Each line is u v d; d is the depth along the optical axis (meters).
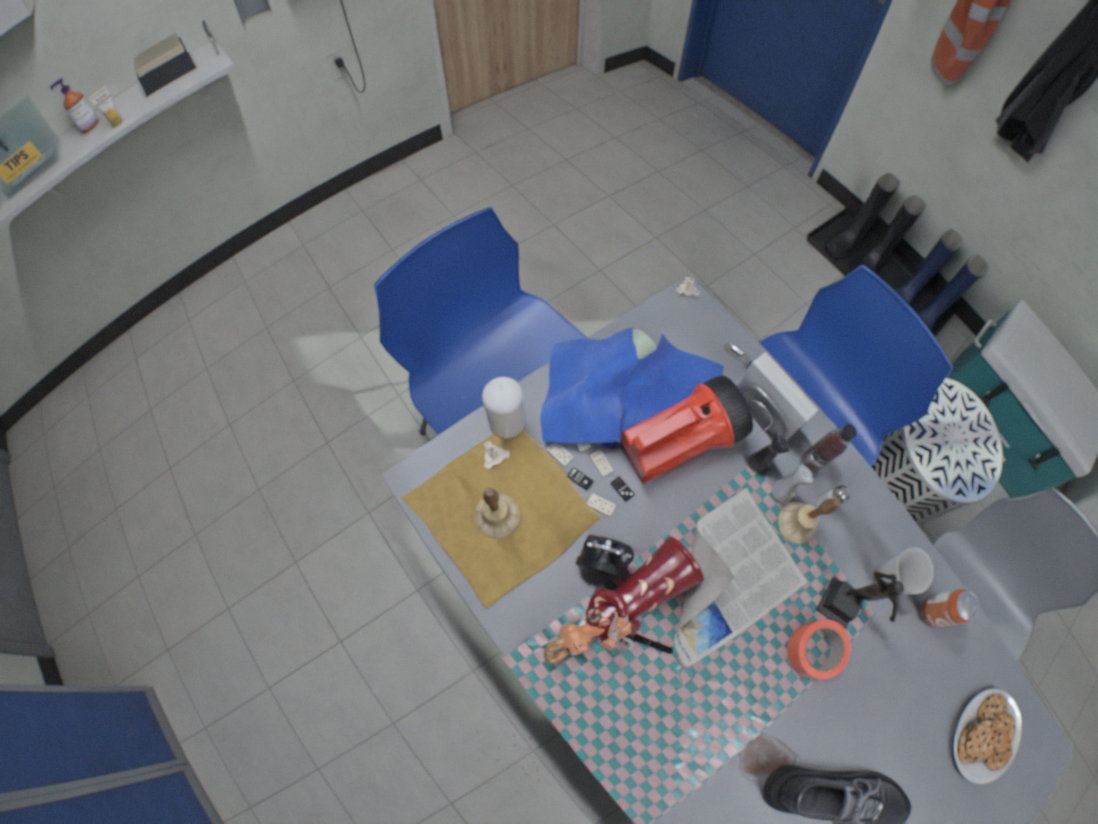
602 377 1.029
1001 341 1.510
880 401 1.274
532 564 0.937
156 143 1.544
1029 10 1.036
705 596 0.860
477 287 1.378
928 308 1.962
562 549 0.947
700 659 0.866
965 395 1.390
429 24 1.886
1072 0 0.890
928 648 0.848
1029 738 0.742
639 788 0.776
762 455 0.966
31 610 1.474
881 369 1.241
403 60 1.963
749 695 0.836
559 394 1.054
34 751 0.798
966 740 0.744
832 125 2.072
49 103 1.141
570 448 1.028
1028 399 1.445
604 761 0.797
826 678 0.841
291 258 2.165
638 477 1.004
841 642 0.824
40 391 1.866
